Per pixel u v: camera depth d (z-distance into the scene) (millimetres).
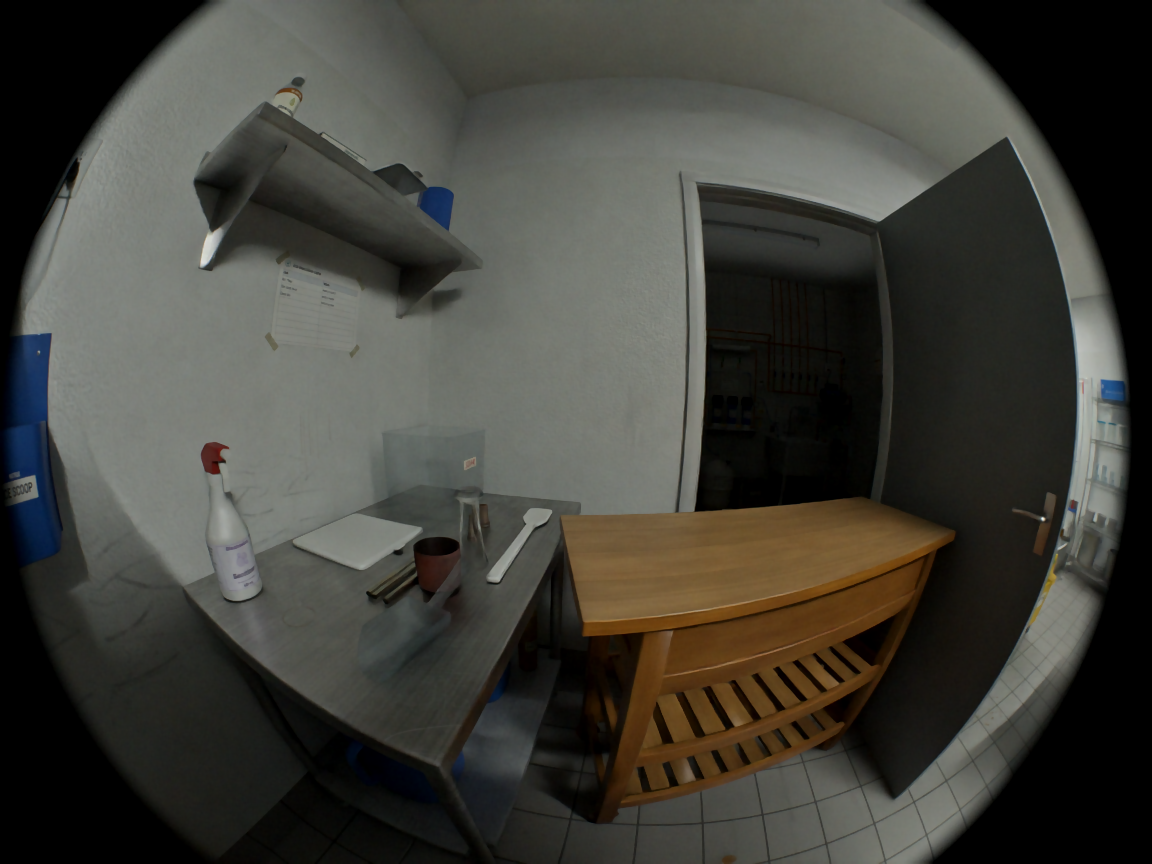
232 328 466
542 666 1064
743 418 3444
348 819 409
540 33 714
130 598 198
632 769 512
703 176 980
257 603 377
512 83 1031
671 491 1148
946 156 551
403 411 1130
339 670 307
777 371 3444
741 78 817
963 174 293
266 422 587
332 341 770
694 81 913
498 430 1240
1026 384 288
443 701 300
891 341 950
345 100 522
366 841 352
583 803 644
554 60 884
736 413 3575
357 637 380
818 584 464
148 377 284
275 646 304
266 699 391
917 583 551
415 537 753
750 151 933
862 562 505
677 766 659
